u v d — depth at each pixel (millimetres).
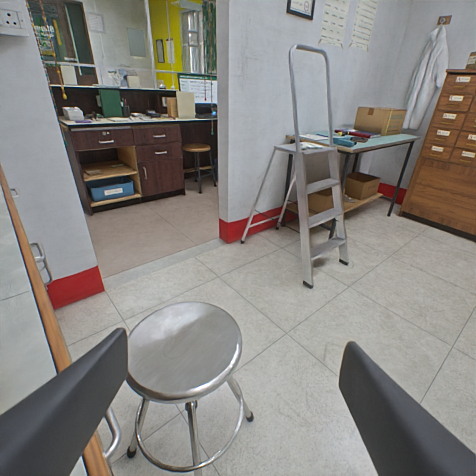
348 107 2507
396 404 63
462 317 1583
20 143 1105
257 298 1625
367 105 2706
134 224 2347
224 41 1540
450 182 2387
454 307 1654
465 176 2296
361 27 2194
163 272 1791
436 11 2414
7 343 281
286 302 1609
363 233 2444
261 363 1248
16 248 430
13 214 530
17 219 514
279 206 2403
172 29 5369
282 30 1716
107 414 307
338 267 1956
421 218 2702
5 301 331
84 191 2347
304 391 1145
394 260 2080
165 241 2132
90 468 197
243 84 1682
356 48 2256
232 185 1945
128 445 942
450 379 1232
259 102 1816
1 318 308
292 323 1469
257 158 2003
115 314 1454
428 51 2456
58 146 1192
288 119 2057
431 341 1416
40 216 1249
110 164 2730
